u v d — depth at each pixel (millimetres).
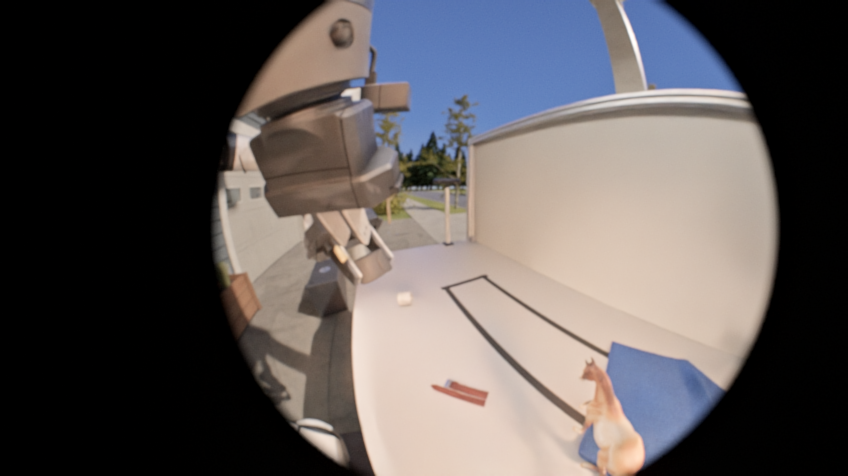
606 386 136
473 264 830
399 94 113
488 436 152
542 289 626
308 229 123
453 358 320
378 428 123
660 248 357
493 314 486
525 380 269
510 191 856
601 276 522
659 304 351
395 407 175
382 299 491
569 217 610
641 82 403
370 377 220
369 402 166
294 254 1981
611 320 421
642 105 312
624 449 52
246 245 825
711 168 207
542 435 148
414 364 285
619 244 465
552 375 275
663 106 266
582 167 538
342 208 86
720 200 199
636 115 346
